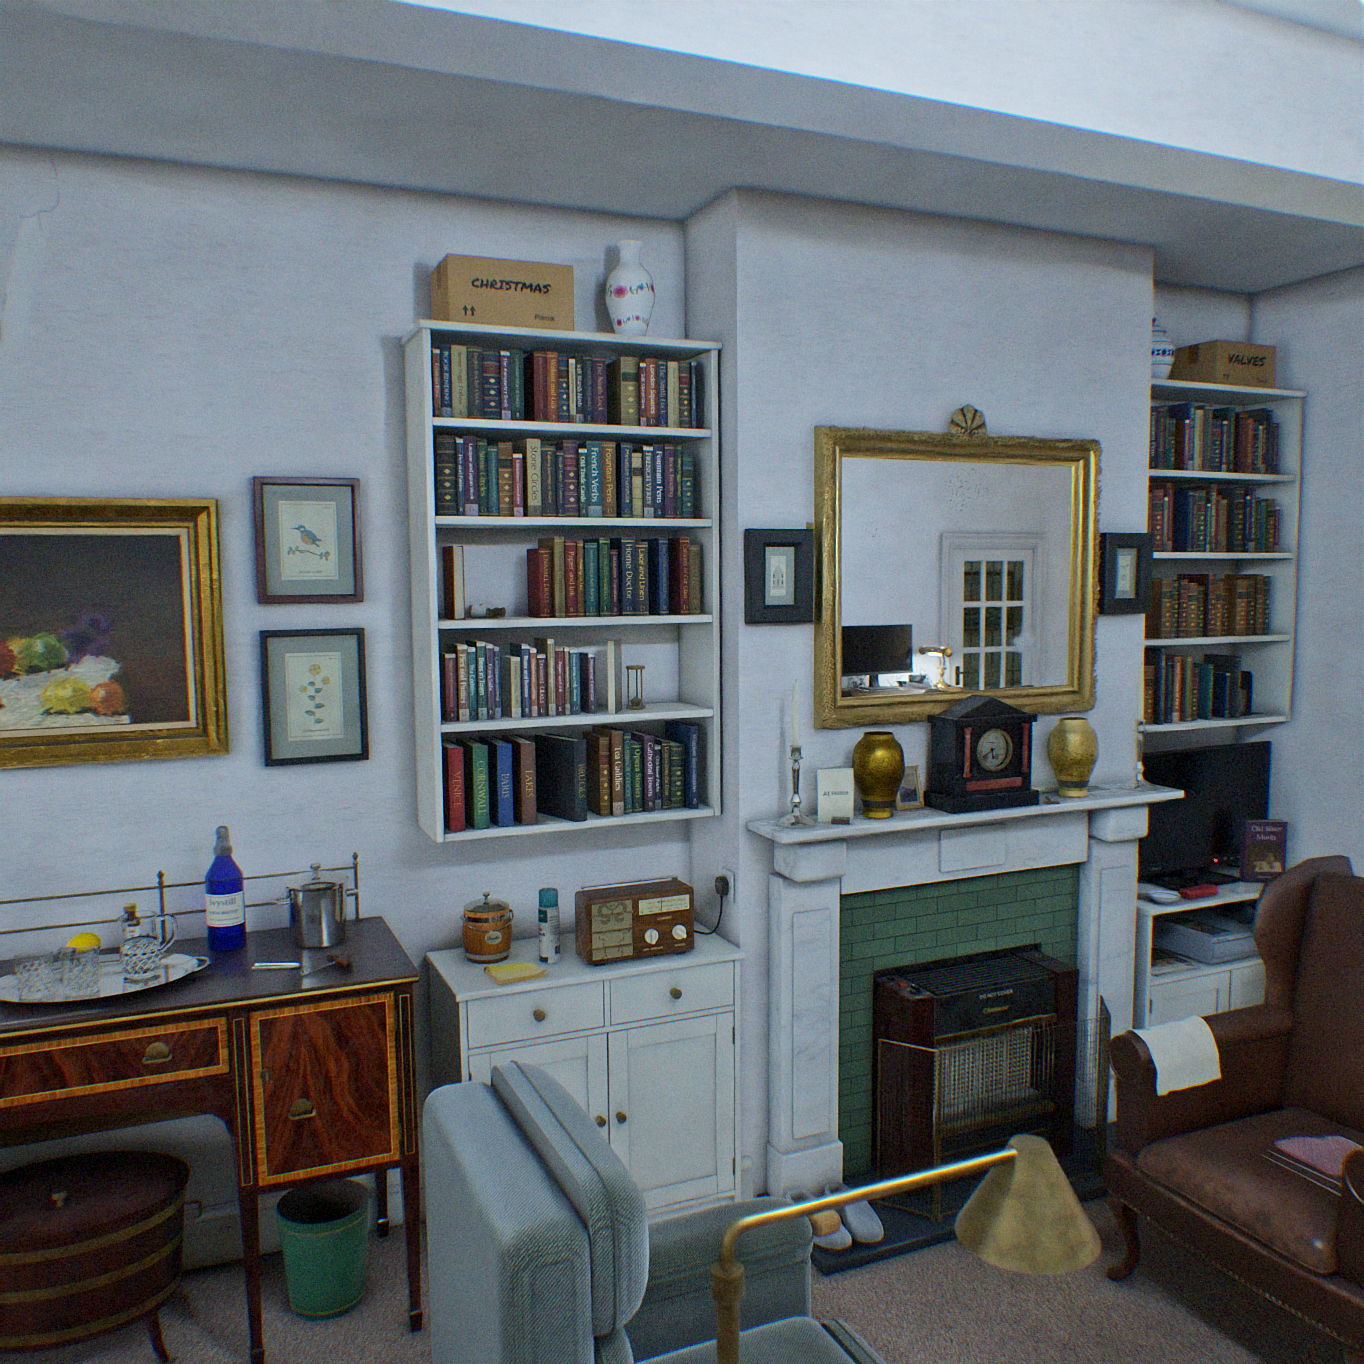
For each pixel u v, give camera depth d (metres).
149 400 2.961
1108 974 3.834
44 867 2.953
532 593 3.279
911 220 3.405
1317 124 2.274
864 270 3.356
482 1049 3.039
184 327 2.979
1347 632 4.137
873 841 3.442
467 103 2.600
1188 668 4.172
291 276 3.071
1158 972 4.052
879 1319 2.926
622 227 3.421
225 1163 3.192
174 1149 3.135
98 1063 2.542
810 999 3.379
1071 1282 3.068
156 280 2.943
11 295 2.818
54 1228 2.591
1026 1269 1.164
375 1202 3.349
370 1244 3.279
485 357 3.081
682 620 3.331
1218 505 4.161
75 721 2.940
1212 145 2.170
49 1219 2.620
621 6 1.698
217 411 3.027
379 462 3.202
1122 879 3.823
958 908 3.643
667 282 3.491
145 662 2.993
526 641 3.410
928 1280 3.088
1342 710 4.170
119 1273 2.672
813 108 1.956
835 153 2.934
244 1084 2.669
